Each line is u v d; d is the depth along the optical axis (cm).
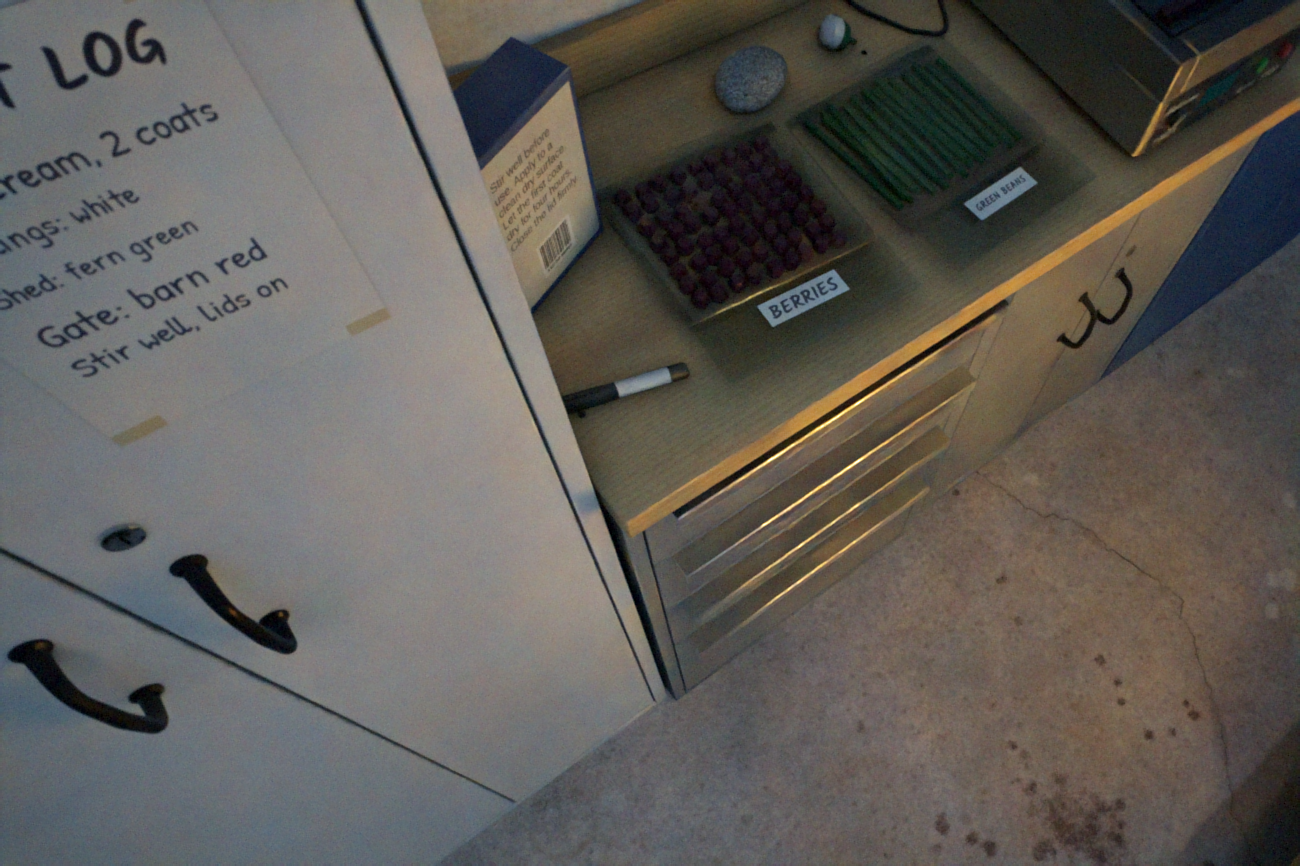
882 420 119.8
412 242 48.4
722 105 104.1
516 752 129.2
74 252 37.2
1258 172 157.6
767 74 101.1
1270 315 228.9
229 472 52.2
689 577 107.6
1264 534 204.0
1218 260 192.3
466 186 47.9
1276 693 189.7
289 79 37.7
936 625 181.7
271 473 54.5
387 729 93.9
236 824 87.5
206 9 33.7
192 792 77.3
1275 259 236.5
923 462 139.7
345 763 93.4
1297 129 152.8
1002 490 196.0
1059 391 186.8
